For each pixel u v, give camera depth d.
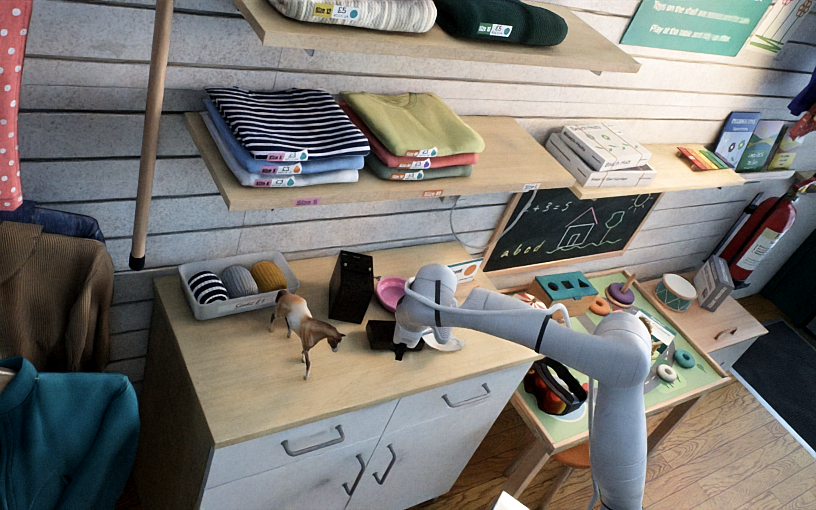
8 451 1.133
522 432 2.558
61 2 1.032
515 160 1.556
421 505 2.179
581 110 1.878
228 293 1.488
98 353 1.374
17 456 1.137
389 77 1.457
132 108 1.207
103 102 1.173
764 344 3.580
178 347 1.380
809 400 3.326
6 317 1.196
